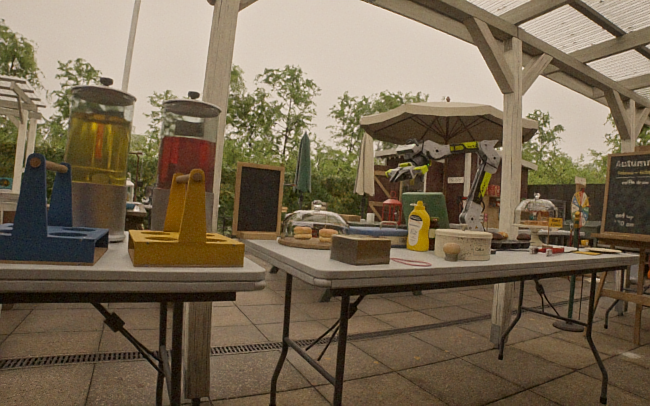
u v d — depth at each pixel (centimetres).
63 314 239.9
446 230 130.7
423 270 101.5
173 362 85.7
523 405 163.7
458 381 190.2
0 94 605.5
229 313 288.9
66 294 66.6
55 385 151.0
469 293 419.1
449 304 363.5
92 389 151.8
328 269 89.3
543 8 225.4
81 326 222.9
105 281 66.7
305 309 318.9
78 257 66.8
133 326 235.5
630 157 264.3
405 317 312.3
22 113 591.1
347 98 3038.8
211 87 152.4
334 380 109.3
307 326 273.2
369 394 173.3
